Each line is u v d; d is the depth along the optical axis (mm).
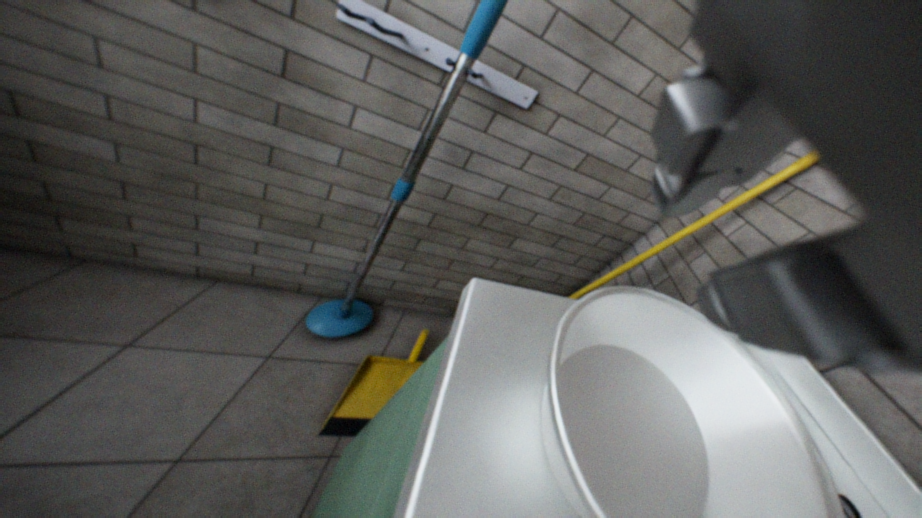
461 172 730
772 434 264
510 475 194
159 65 517
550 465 206
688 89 70
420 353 985
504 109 638
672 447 264
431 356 400
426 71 572
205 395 679
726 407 299
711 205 786
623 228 932
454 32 535
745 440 270
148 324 732
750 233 650
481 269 985
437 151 685
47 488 505
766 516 212
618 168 776
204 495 572
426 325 1077
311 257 861
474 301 298
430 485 172
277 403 725
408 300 1053
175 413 637
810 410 417
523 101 621
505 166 733
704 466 263
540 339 298
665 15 555
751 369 308
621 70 612
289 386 761
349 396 799
